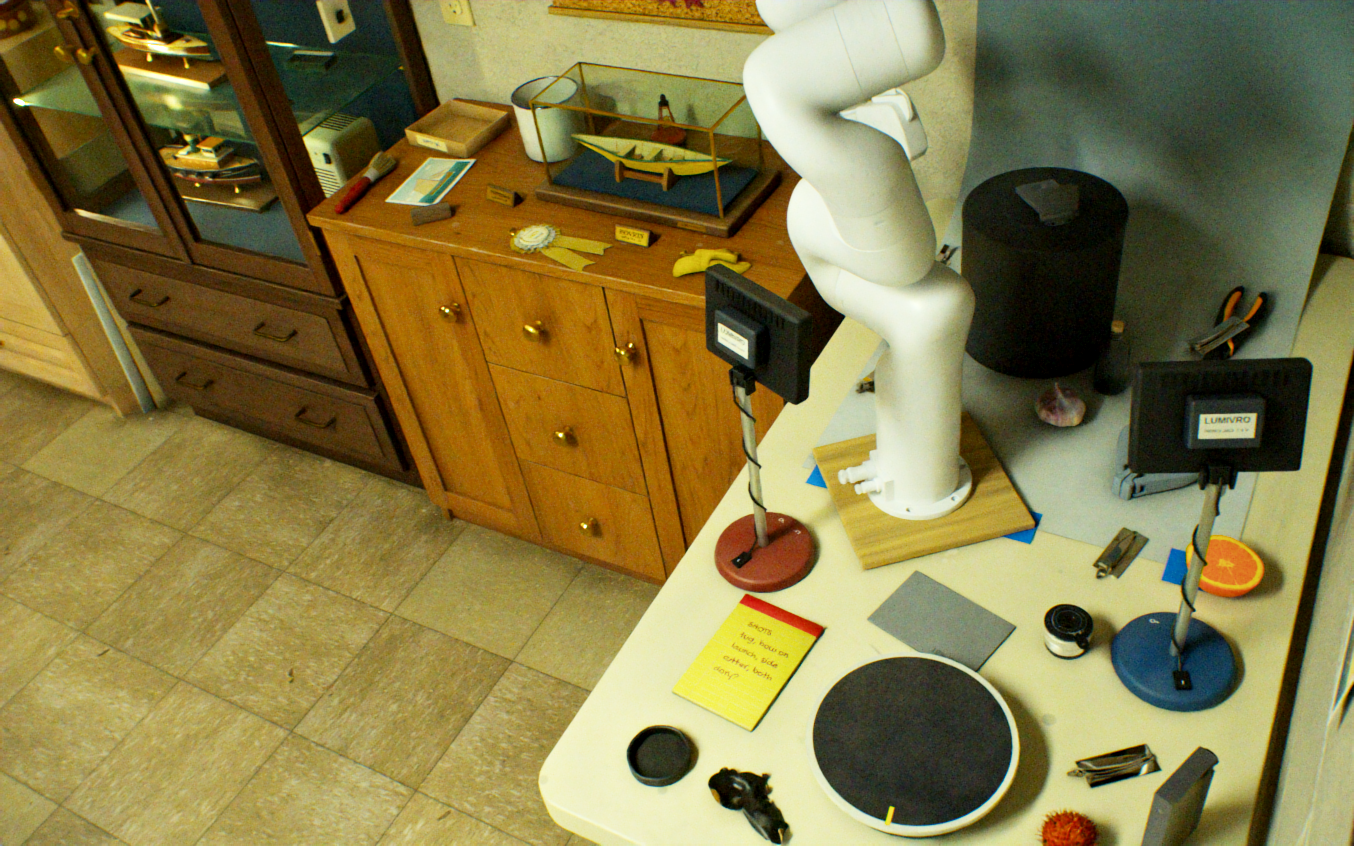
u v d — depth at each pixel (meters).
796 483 1.456
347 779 2.118
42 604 2.557
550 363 1.988
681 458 1.998
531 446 2.184
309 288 2.246
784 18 1.083
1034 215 1.459
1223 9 1.504
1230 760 1.108
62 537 2.711
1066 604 1.221
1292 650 1.392
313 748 2.178
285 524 2.639
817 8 1.072
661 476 2.046
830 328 1.868
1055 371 1.525
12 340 2.994
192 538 2.647
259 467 2.798
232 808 2.106
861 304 1.231
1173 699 1.147
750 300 1.144
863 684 1.176
